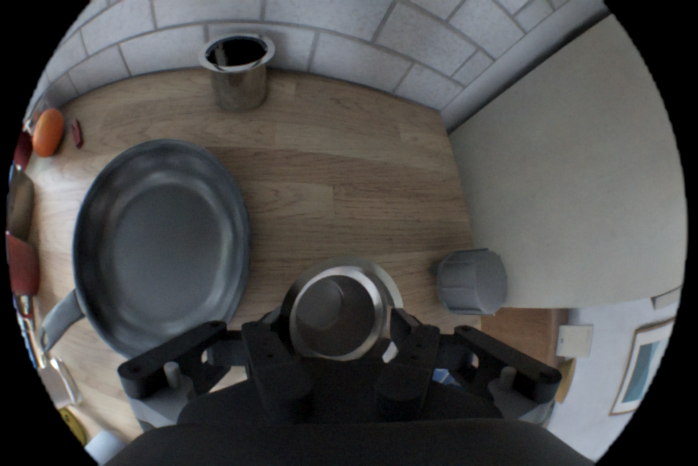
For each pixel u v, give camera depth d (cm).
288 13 15.7
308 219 21.2
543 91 18.5
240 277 14.4
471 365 7.6
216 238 17.1
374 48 21.9
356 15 16.9
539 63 18.5
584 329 48.6
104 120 13.5
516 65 20.8
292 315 12.1
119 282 12.4
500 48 18.4
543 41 14.0
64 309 6.0
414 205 26.7
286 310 10.3
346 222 22.7
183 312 14.5
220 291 15.8
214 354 7.1
